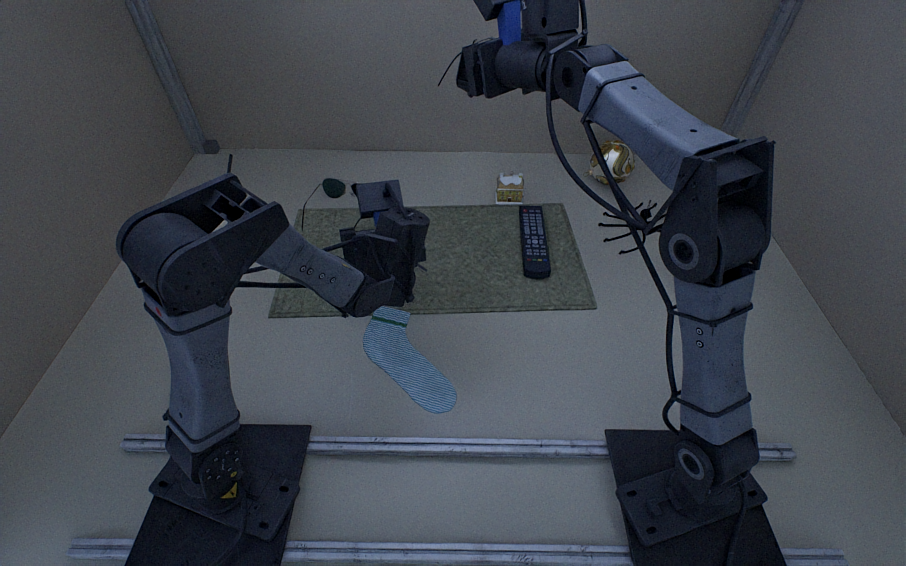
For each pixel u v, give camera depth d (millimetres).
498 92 707
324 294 564
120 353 819
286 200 1108
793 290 932
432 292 914
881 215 775
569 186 1155
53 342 808
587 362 815
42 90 780
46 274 792
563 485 676
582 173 1192
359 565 606
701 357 503
